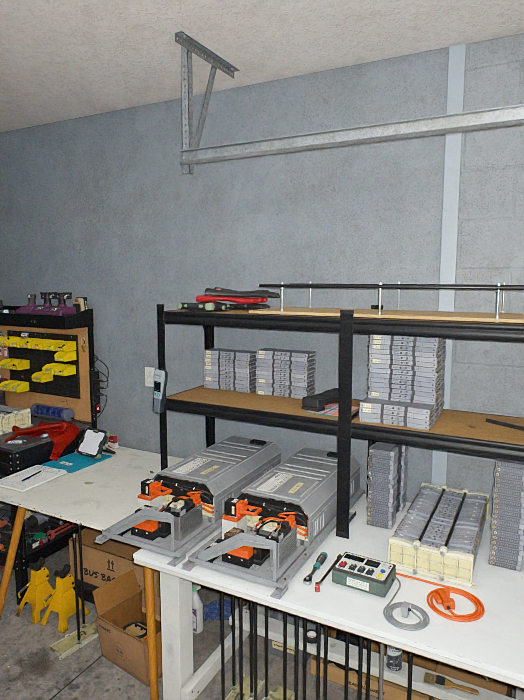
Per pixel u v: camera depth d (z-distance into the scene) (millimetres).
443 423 2069
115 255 3161
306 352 2484
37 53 2268
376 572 1774
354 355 2536
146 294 3084
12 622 2791
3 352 3577
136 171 3020
